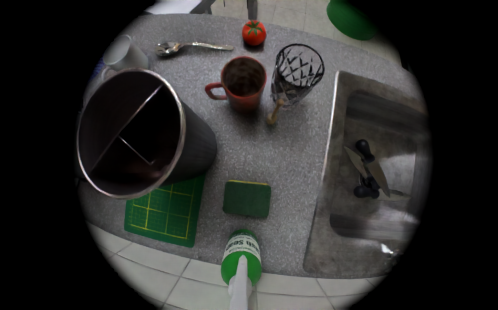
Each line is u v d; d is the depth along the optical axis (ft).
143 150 0.589
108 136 0.706
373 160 1.622
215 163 1.157
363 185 1.748
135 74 0.564
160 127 0.726
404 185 1.766
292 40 1.232
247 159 1.166
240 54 1.211
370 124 1.783
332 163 1.176
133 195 0.513
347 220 1.576
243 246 0.864
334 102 1.199
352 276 1.139
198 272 0.982
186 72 1.189
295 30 1.239
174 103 0.681
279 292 0.929
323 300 0.876
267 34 1.229
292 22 4.424
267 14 4.416
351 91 1.215
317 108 1.205
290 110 1.197
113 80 0.557
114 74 0.535
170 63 1.190
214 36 1.214
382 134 1.791
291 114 1.195
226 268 0.752
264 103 1.194
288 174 1.169
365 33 4.111
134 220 1.106
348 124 1.782
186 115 0.607
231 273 0.717
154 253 1.053
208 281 0.919
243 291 0.542
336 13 4.075
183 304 0.689
